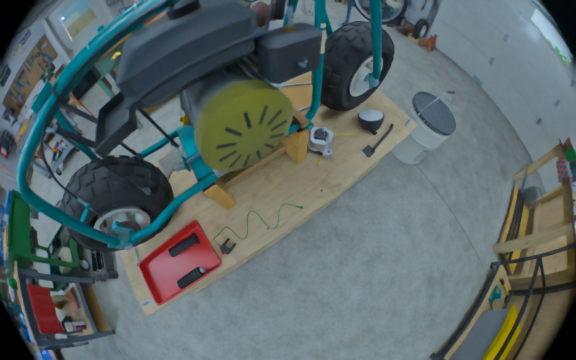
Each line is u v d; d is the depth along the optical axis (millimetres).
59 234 766
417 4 1663
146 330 717
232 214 578
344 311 812
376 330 749
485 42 1101
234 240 546
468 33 1269
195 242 517
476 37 1189
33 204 78
